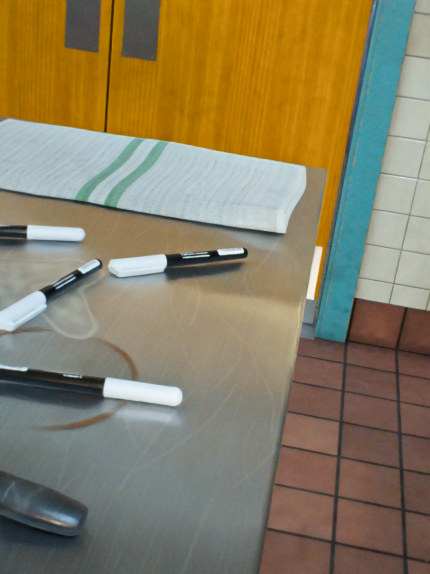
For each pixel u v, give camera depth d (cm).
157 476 50.8
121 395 57.0
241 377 61.9
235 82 238.5
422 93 226.0
